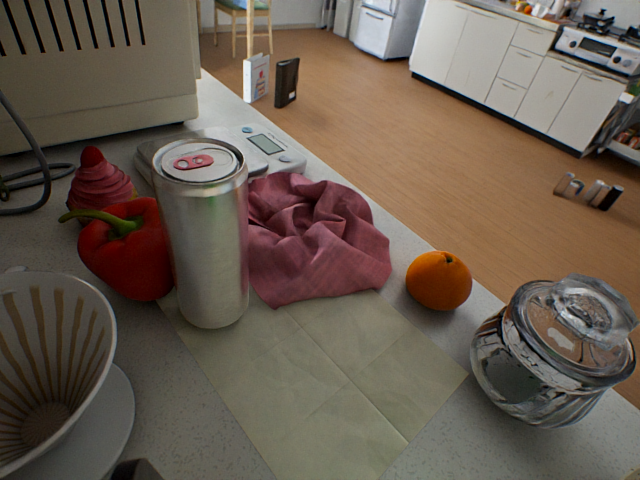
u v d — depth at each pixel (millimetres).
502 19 2818
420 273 323
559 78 2660
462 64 3200
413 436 255
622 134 2682
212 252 231
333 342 303
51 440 145
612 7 2662
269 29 3477
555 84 2695
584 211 2236
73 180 339
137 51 428
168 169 205
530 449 259
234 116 583
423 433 258
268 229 382
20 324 208
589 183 2528
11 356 209
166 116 498
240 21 4083
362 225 386
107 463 208
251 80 2616
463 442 257
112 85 433
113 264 258
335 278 338
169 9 422
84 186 328
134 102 463
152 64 447
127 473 126
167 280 288
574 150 2805
